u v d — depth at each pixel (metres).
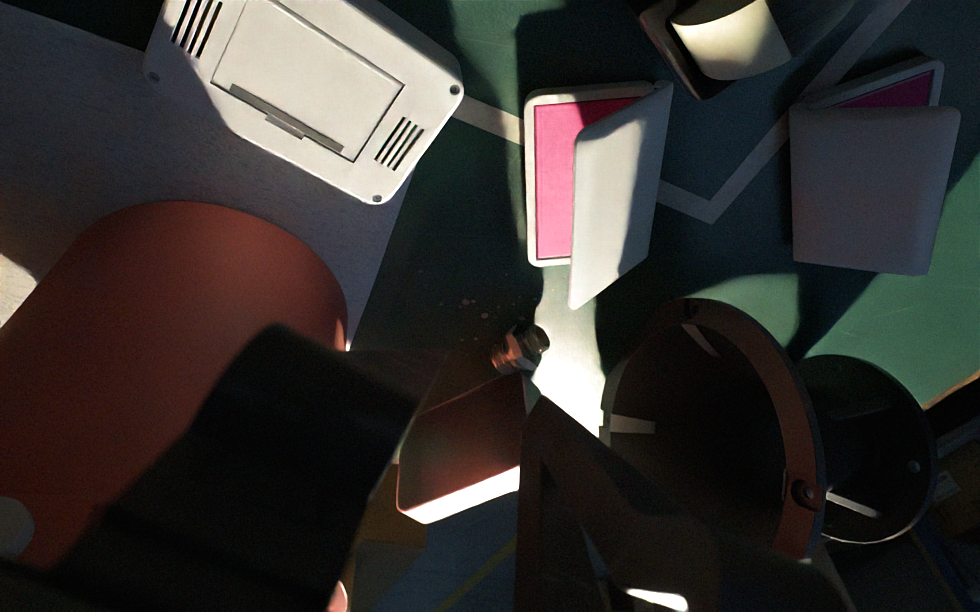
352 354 0.091
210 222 0.267
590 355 0.389
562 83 0.257
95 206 0.280
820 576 0.072
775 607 0.065
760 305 0.367
